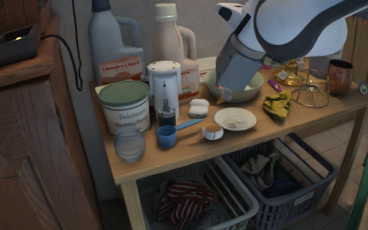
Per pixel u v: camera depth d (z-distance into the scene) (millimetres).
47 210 602
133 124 656
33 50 436
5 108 449
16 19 524
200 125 721
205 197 1033
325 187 1037
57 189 573
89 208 636
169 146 645
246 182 996
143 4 939
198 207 1016
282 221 1039
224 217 1065
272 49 362
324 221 1123
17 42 416
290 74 916
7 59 421
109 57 829
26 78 438
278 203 900
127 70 870
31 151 509
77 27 891
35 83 456
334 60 851
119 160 615
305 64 1063
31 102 466
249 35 479
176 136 650
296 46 338
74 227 643
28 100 462
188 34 745
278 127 700
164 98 701
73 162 564
